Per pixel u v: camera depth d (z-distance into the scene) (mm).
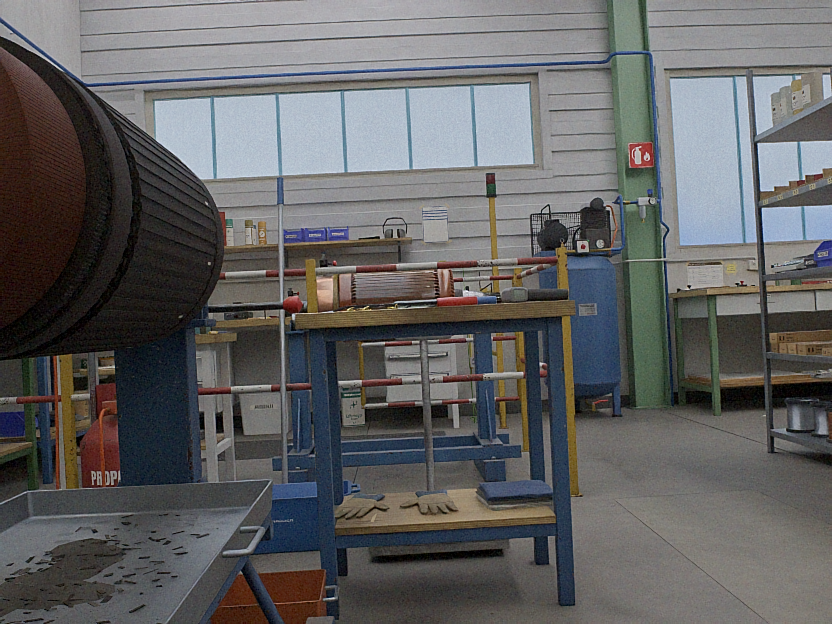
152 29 6280
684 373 6216
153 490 1441
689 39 6388
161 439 1476
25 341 824
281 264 3270
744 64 6393
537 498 2155
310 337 2034
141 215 910
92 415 3034
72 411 3266
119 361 1476
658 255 6257
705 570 2256
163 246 1004
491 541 2509
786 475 3456
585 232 5842
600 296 5656
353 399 6010
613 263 6324
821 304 5543
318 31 6313
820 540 2470
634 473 3699
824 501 2957
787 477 3415
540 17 6360
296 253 6304
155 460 1476
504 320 2055
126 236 874
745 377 5654
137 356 1477
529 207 6337
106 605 945
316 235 6042
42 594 989
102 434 2659
